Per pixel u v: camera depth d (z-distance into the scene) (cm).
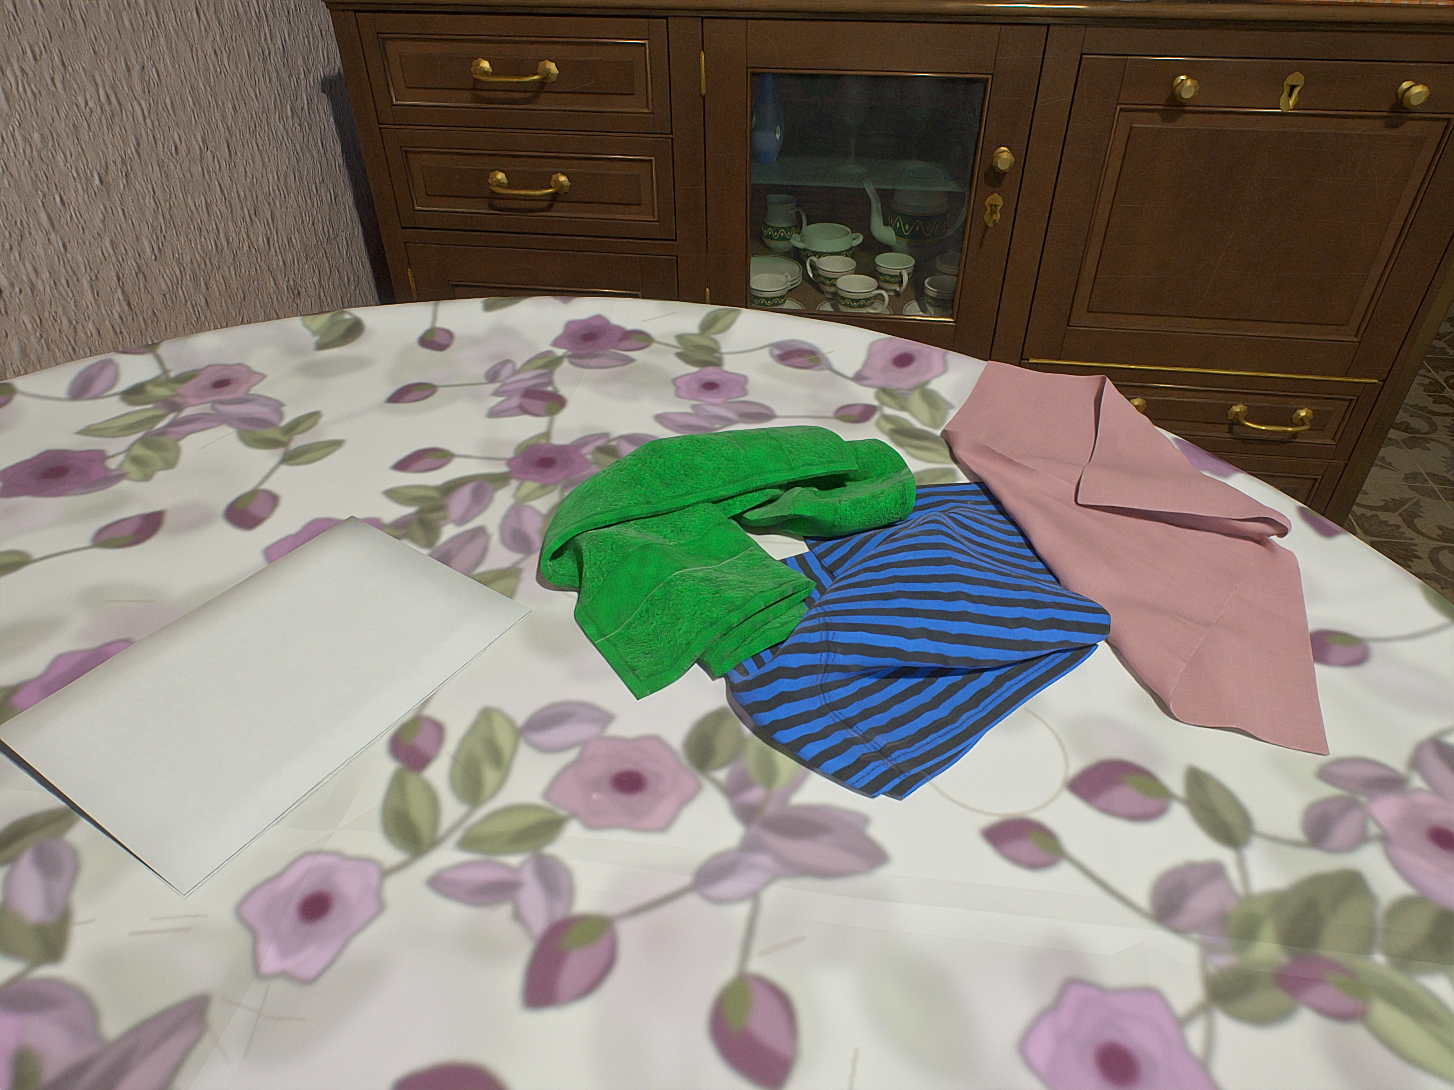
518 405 71.2
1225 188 117.1
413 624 52.0
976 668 48.3
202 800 43.0
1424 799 43.2
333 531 57.6
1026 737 46.1
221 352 77.2
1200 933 38.2
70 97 97.6
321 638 50.9
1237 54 108.2
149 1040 35.2
